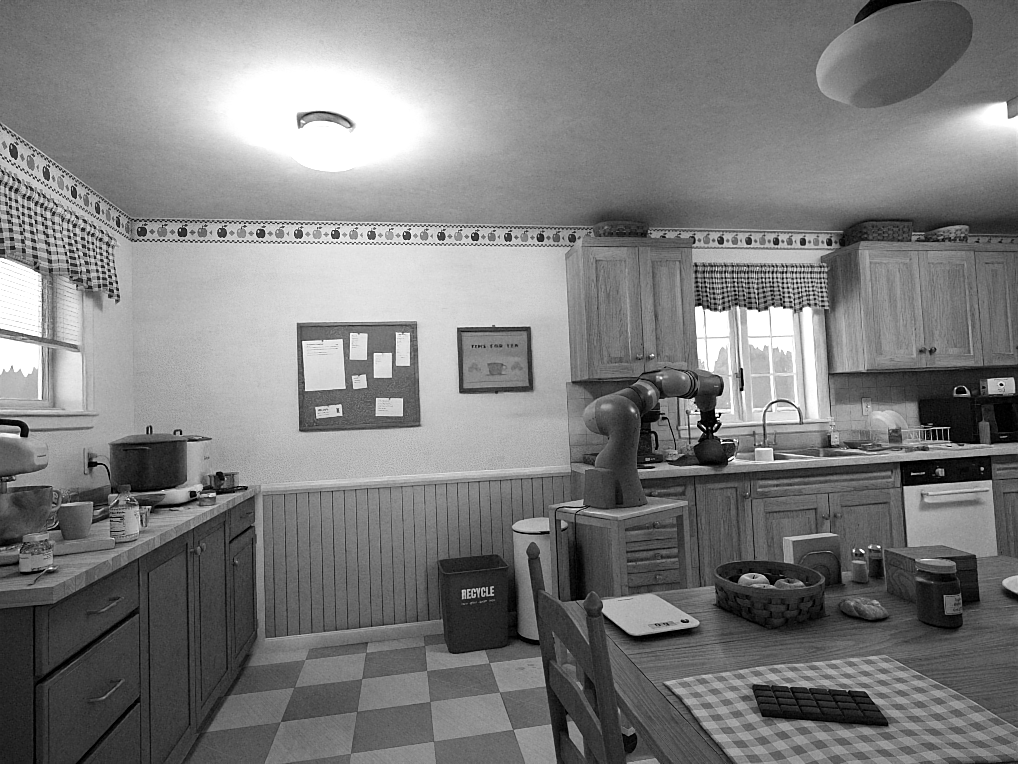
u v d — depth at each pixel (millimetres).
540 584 1157
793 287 3713
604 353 3187
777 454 3456
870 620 1259
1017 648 1093
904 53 1132
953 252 3652
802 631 1215
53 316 2542
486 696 2507
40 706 1254
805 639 1174
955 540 3201
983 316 3668
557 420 3447
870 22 1134
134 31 1627
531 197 3027
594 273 3197
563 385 3466
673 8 1625
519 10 1607
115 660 1563
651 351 3234
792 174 2865
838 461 3055
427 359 3323
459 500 3314
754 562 1461
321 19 1610
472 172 2680
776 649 1133
